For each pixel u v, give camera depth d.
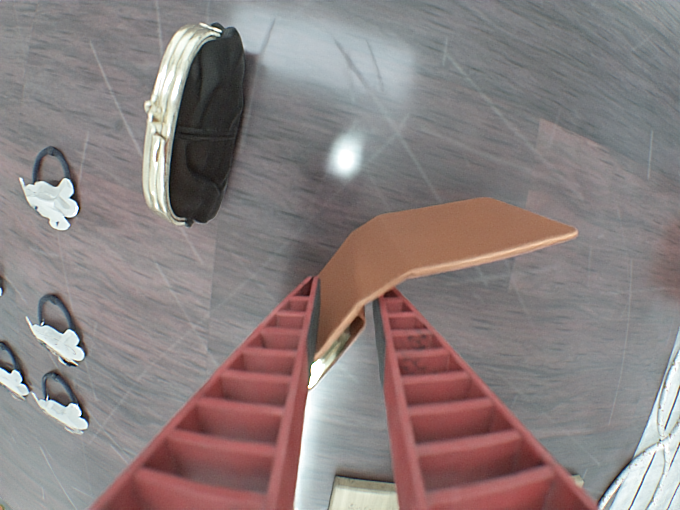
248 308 0.230
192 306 0.226
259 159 0.224
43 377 0.211
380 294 0.124
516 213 0.178
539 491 0.054
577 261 0.252
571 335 0.256
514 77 0.236
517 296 0.248
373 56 0.226
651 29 0.247
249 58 0.219
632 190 0.254
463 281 0.243
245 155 0.223
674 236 0.264
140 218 0.218
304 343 0.100
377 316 0.127
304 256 0.231
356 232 0.223
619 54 0.245
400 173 0.233
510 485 0.053
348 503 0.235
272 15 0.218
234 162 0.222
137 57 0.210
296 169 0.227
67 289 0.214
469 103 0.235
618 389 0.269
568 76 0.241
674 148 0.257
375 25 0.225
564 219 0.248
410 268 0.127
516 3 0.233
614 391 0.268
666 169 0.257
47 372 0.215
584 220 0.250
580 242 0.251
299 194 0.228
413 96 0.231
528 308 0.250
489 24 0.232
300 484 0.243
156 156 0.138
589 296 0.256
